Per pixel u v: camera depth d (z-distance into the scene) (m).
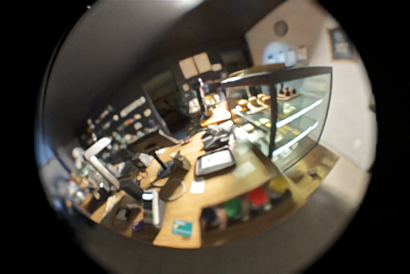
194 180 0.377
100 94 1.255
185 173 0.433
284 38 0.728
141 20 0.424
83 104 0.946
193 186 0.349
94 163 0.318
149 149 0.453
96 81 0.819
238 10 0.610
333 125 0.560
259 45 1.321
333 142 0.586
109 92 1.517
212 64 1.802
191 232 0.183
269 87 0.204
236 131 0.599
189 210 0.257
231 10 0.616
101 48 0.406
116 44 0.527
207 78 1.946
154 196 0.267
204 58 1.706
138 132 2.232
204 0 0.411
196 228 0.193
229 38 1.509
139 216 0.250
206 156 0.482
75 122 1.069
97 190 0.319
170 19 0.604
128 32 0.482
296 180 0.350
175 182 0.397
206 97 1.959
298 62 0.257
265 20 0.748
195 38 1.296
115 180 0.428
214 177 0.358
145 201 0.256
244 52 1.797
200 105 0.623
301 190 0.287
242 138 0.512
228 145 0.507
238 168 0.352
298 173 0.374
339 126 0.459
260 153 0.368
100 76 0.809
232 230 0.162
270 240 0.352
